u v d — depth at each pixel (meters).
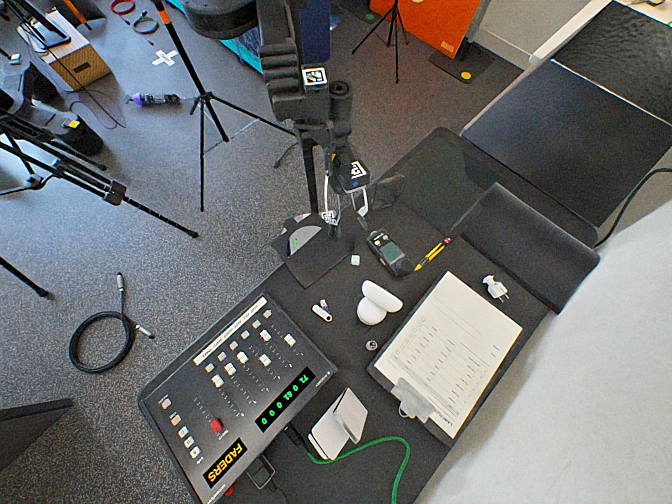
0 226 1.578
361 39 2.194
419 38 2.191
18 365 1.319
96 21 2.237
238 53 1.994
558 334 0.637
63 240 1.552
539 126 0.756
